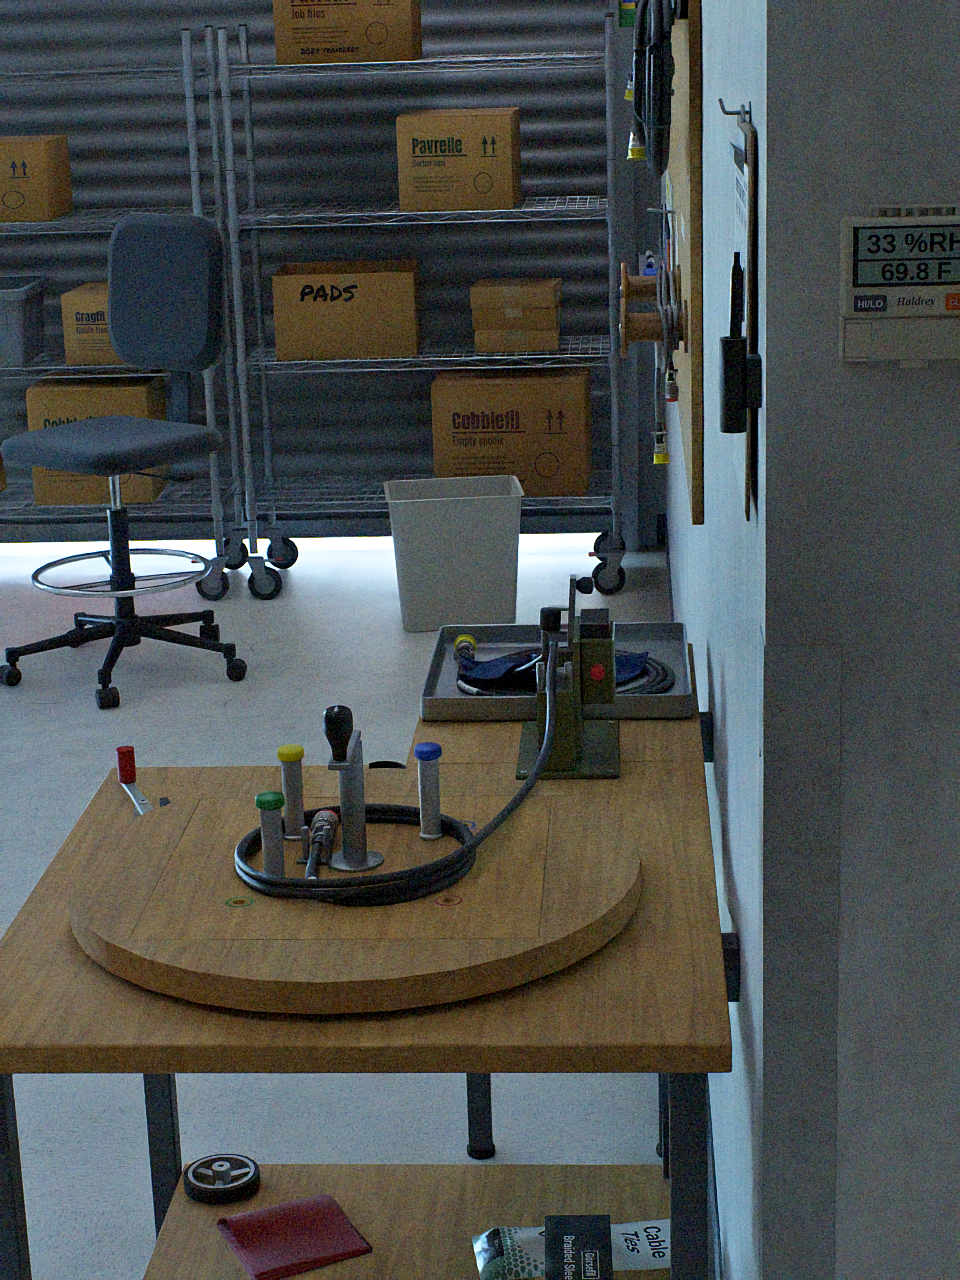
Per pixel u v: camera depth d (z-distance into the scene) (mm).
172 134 6945
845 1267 1972
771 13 1691
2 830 4963
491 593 6339
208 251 5849
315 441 7181
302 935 2243
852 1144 1940
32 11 6858
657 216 6963
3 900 4580
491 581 6327
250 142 6738
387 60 6335
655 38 3148
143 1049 2123
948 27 1686
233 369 6934
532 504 6628
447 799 2601
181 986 2185
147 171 6968
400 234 6988
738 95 2137
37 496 6728
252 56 6855
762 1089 1932
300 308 6539
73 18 6868
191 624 6516
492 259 6992
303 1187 2938
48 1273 3243
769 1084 1928
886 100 1703
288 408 7143
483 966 2168
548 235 6955
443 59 6363
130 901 2340
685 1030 2114
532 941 2211
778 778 1853
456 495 6497
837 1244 1967
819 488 1786
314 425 7159
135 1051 2124
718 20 2577
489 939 2219
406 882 2313
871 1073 1921
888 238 1708
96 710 5767
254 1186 2924
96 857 2462
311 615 6567
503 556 6305
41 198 6505
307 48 6338
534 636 3329
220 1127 3641
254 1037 2129
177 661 6163
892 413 1767
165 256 5946
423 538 6270
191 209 6727
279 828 2333
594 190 6902
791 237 1735
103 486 6714
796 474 1784
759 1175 2002
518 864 2404
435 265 7000
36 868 4742
